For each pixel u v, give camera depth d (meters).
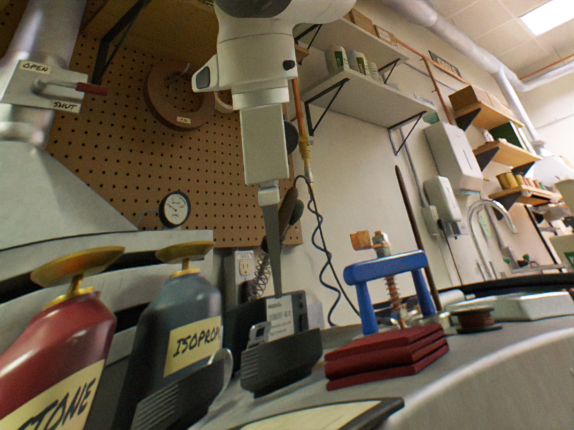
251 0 0.297
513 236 2.312
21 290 0.615
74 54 0.876
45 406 0.450
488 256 1.928
